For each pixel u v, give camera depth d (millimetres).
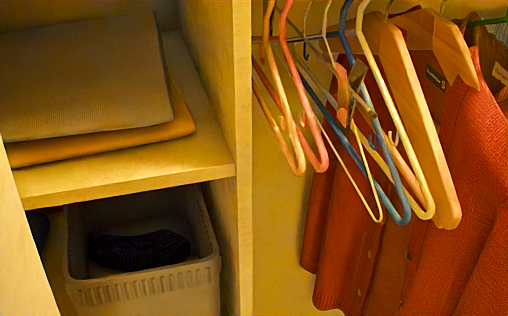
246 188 637
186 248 959
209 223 788
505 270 578
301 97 586
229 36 543
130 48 740
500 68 746
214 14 602
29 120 581
